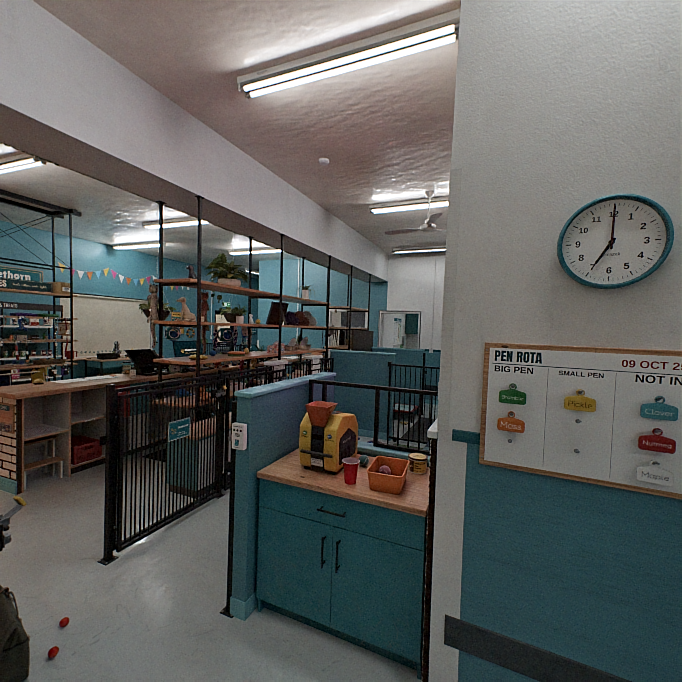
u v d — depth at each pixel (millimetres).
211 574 2447
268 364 4217
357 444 2323
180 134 3050
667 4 1265
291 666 1819
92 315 8515
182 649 1897
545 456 1428
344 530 1887
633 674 1361
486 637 1549
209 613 2126
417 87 2692
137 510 3240
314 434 2065
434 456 1613
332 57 2364
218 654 1873
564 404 1379
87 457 4072
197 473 3277
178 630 2010
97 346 8644
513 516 1496
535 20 1414
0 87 2006
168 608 2158
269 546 2077
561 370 1397
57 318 5904
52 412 3971
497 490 1516
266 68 2546
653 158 1286
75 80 2328
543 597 1464
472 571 1567
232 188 3639
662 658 1326
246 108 3019
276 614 2130
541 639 1473
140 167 2739
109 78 2515
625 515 1349
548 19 1397
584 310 1376
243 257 9622
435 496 1618
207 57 2474
